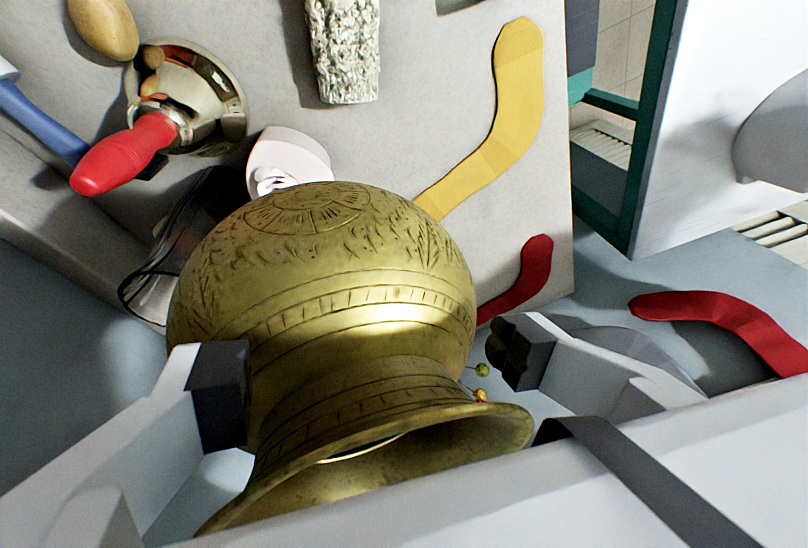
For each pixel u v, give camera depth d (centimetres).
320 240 8.7
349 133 39.0
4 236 31.6
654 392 6.9
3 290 30.3
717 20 35.4
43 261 33.9
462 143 42.0
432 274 9.8
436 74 36.3
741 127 44.7
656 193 50.0
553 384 8.9
